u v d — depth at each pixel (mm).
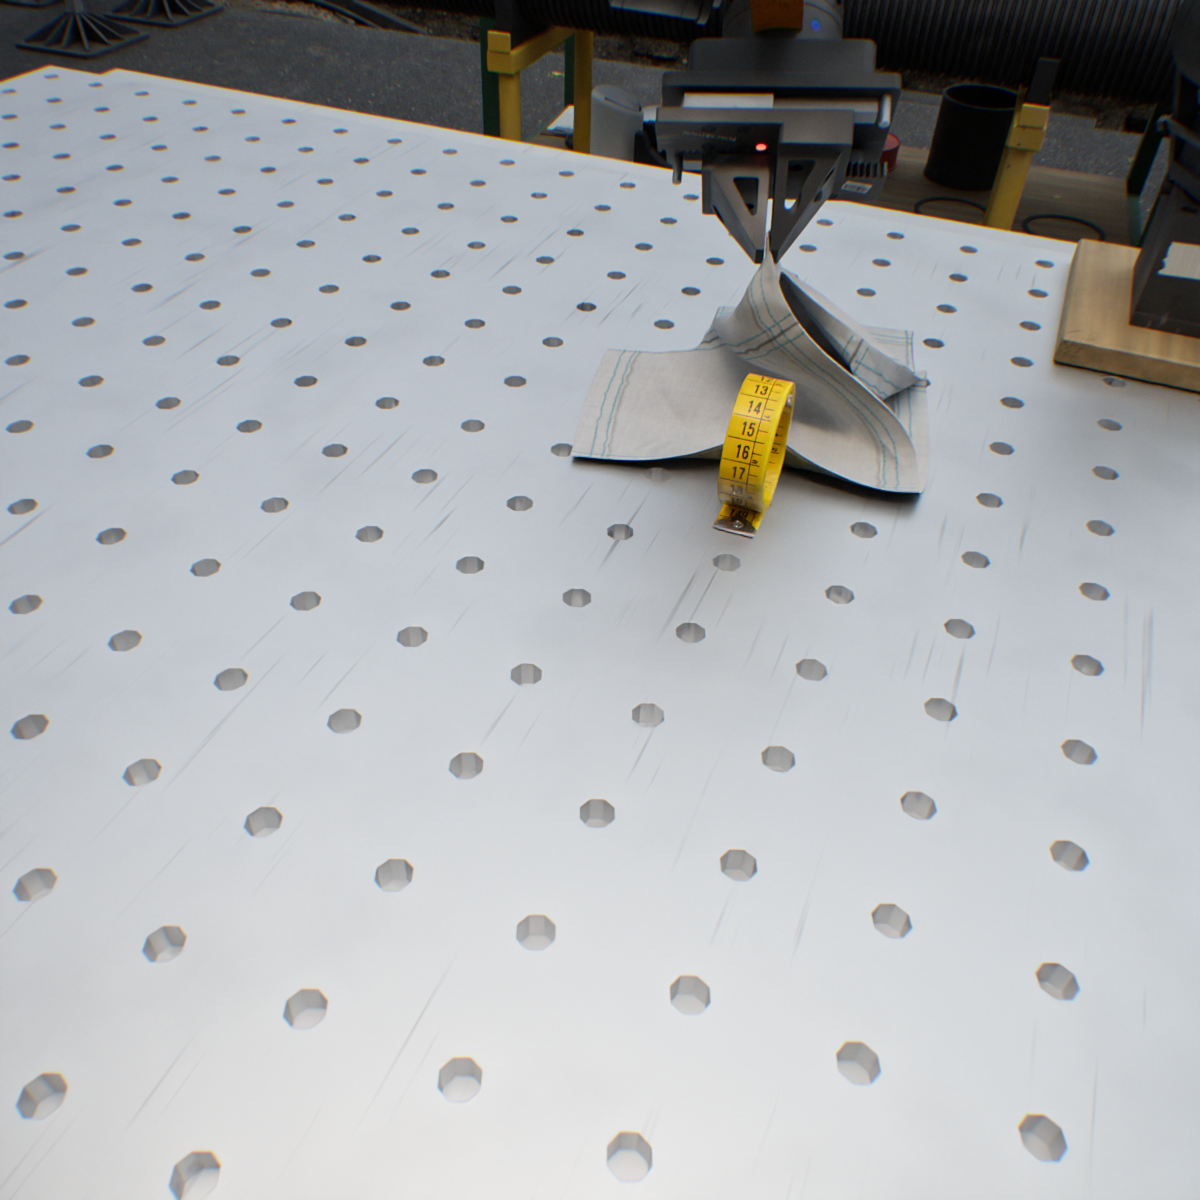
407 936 323
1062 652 427
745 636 428
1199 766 385
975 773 379
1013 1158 281
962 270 699
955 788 373
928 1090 293
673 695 403
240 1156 275
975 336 630
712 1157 278
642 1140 283
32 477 493
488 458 517
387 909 330
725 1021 306
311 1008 318
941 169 2472
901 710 401
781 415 482
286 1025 301
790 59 464
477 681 405
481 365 585
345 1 5362
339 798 361
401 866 347
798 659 419
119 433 523
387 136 856
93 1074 289
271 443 521
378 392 560
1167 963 325
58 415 533
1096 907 339
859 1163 278
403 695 398
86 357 577
